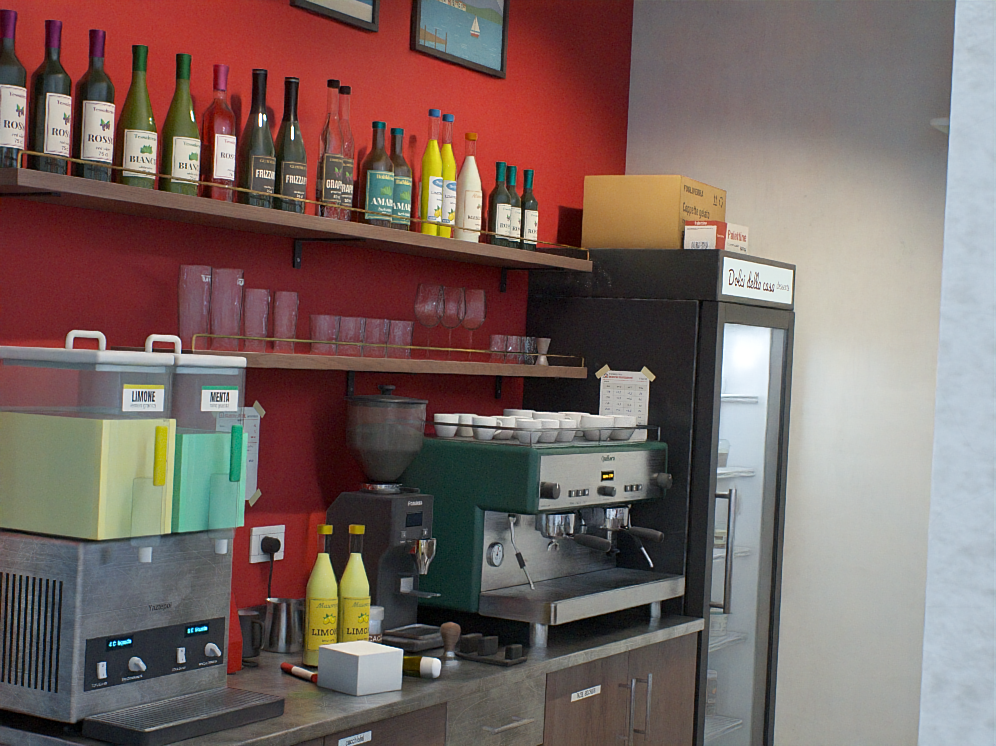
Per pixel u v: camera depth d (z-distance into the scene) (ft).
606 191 15.832
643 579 14.271
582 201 16.687
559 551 14.085
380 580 12.443
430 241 13.011
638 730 13.667
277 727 9.665
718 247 15.335
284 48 12.516
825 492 16.286
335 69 13.072
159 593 9.709
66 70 10.634
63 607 9.214
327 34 12.963
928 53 15.837
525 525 13.565
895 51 16.003
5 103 9.794
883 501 15.986
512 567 13.414
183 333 11.699
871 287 16.084
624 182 15.749
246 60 12.146
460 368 13.475
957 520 1.176
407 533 12.539
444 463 13.138
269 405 12.560
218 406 9.929
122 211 10.917
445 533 13.121
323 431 13.157
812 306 16.388
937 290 15.753
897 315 15.947
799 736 16.378
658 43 17.301
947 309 1.182
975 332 1.172
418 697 10.785
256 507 12.483
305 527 13.014
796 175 16.497
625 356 15.240
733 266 15.053
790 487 16.472
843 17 16.277
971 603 1.170
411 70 13.979
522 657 12.121
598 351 15.384
